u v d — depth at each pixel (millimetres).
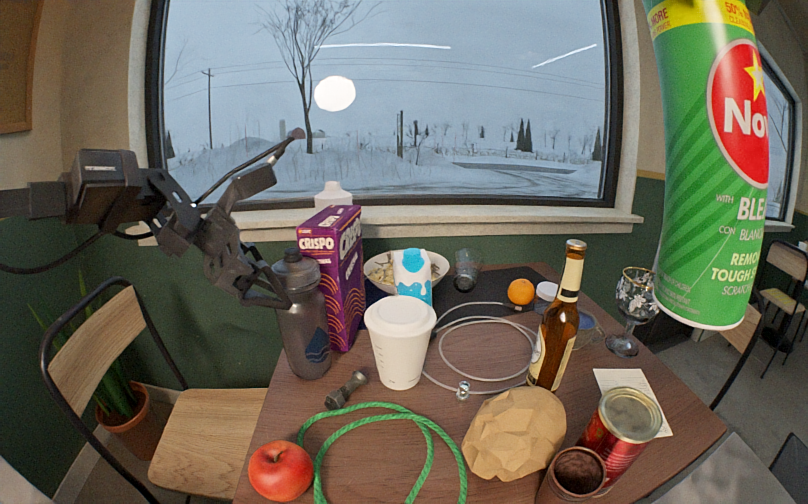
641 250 975
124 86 609
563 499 171
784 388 604
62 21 416
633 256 979
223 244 296
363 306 564
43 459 332
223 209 297
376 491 245
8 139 347
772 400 604
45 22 335
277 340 954
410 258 480
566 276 303
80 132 622
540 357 334
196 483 404
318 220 438
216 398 649
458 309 595
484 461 238
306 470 230
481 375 417
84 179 139
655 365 372
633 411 199
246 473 246
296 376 411
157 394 1010
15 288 418
